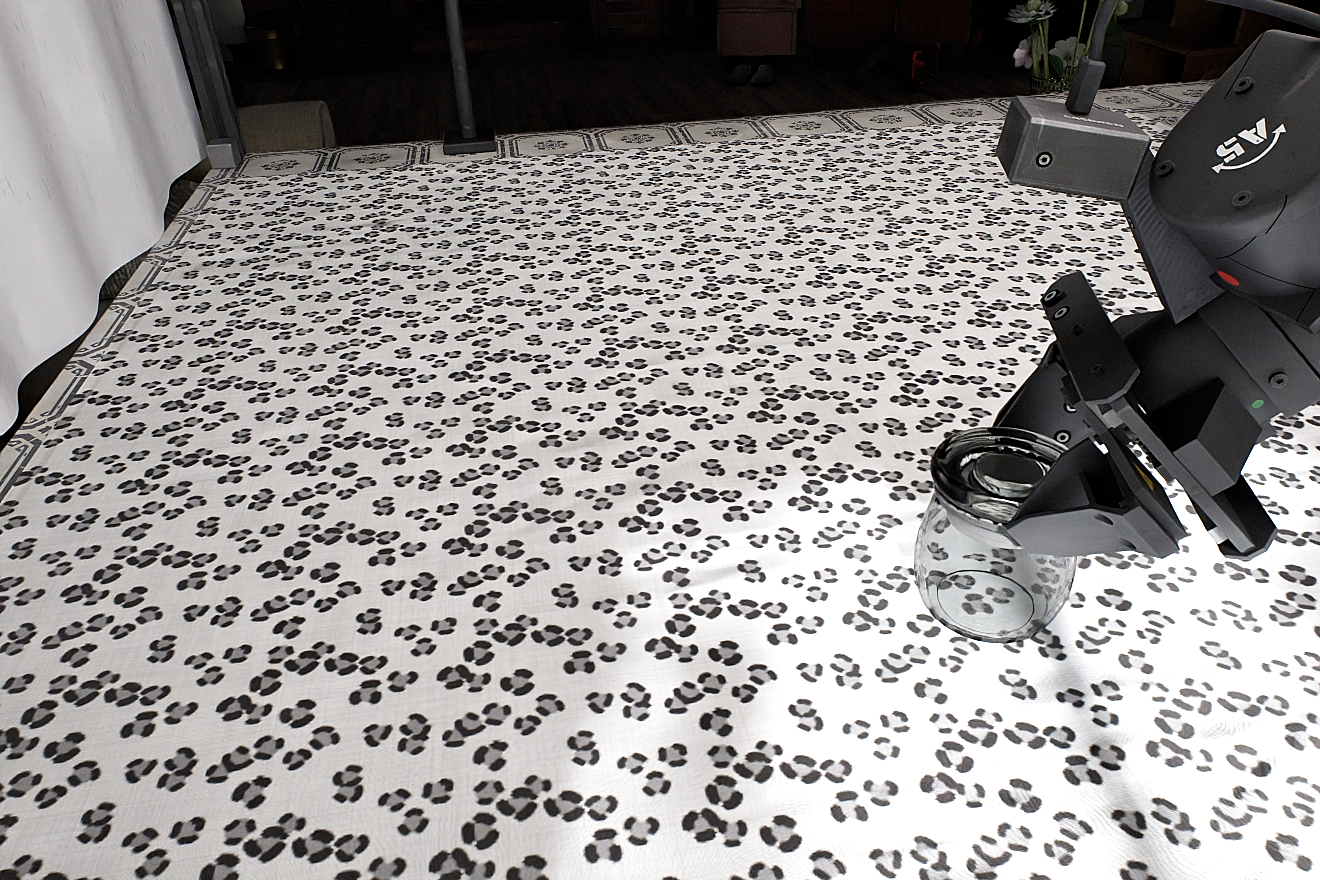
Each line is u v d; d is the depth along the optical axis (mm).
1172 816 368
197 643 462
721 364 677
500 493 556
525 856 362
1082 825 366
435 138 4519
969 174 1003
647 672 437
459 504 548
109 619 478
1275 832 361
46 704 433
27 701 435
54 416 647
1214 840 359
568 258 848
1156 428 358
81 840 374
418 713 421
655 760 396
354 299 789
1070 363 377
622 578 491
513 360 692
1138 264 798
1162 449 347
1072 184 344
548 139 1165
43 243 710
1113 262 803
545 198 983
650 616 467
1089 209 907
